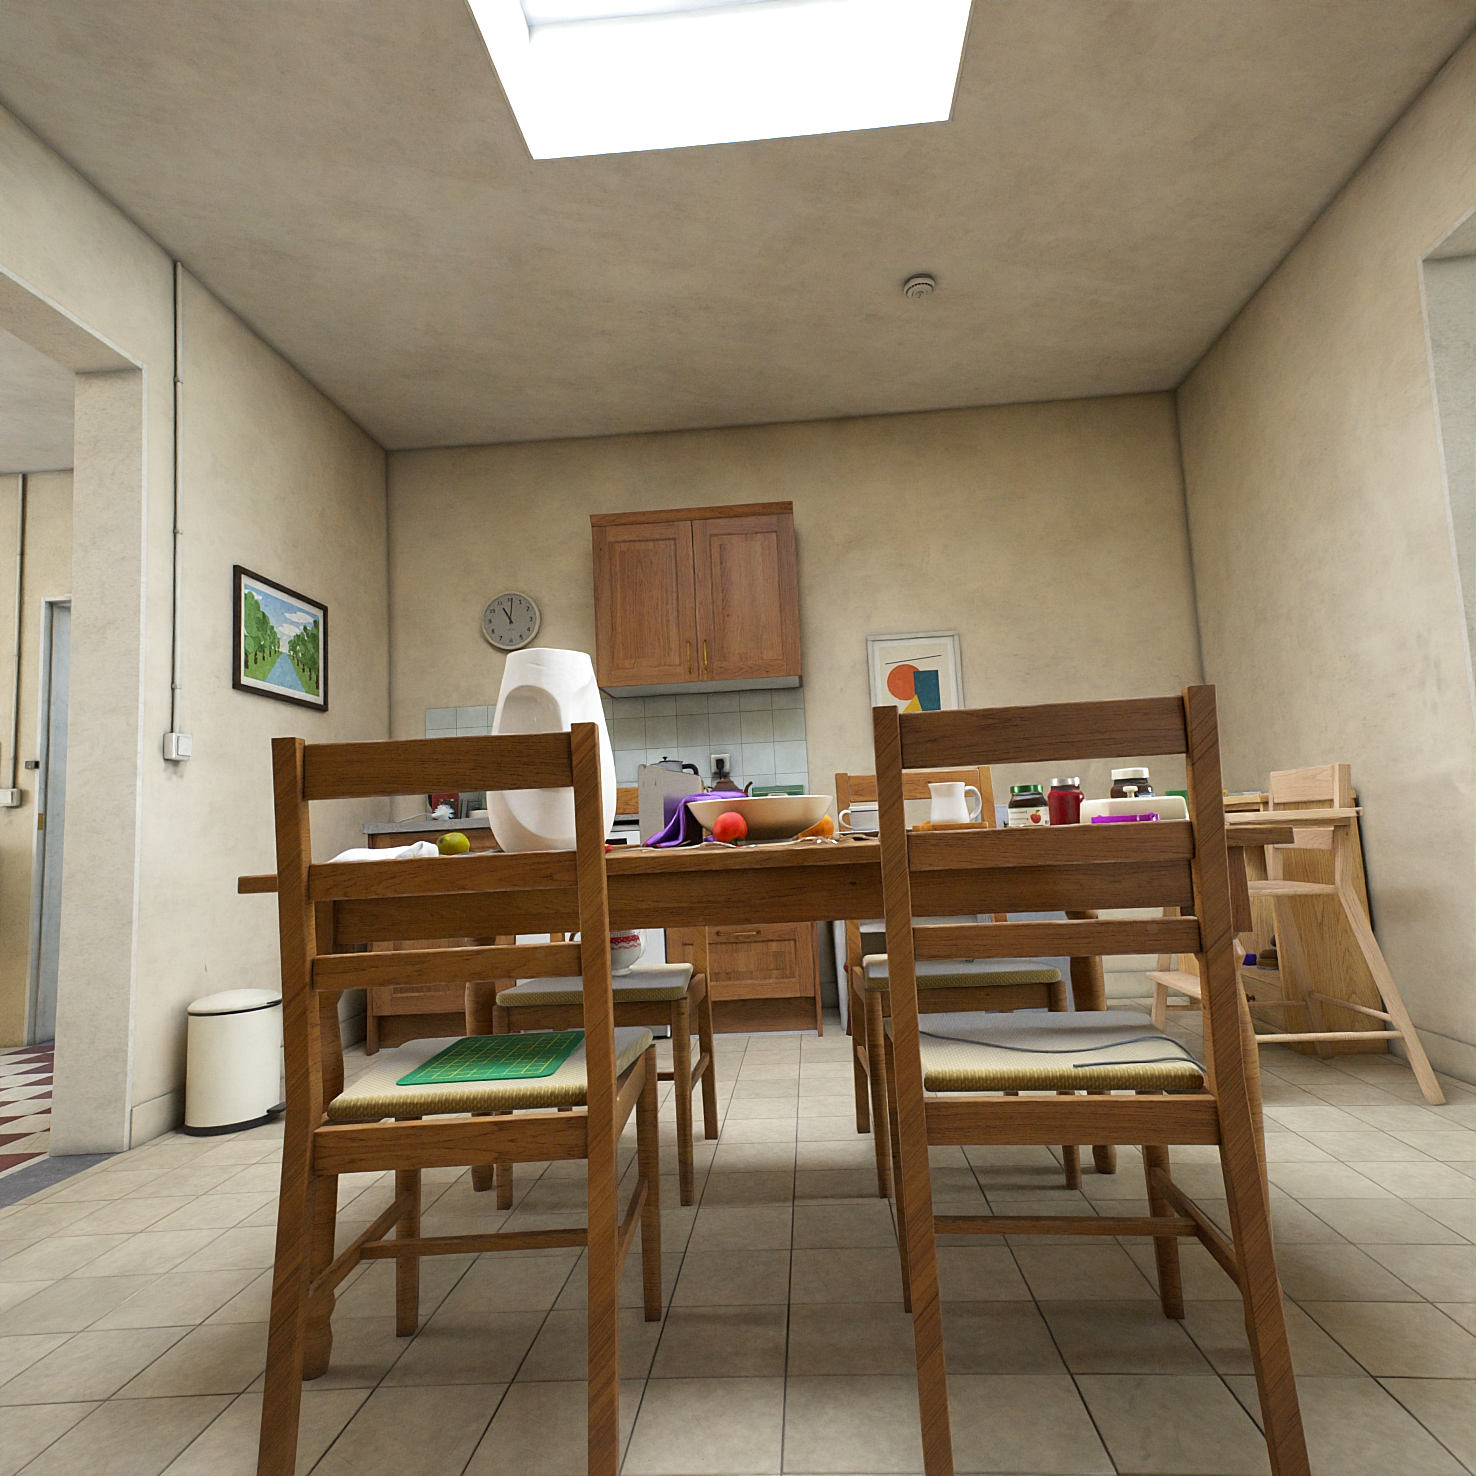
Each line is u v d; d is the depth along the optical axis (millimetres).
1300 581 3360
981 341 3810
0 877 4454
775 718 4294
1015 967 2076
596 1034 1210
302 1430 1314
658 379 3979
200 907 3001
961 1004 2036
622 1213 1981
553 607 4426
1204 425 4059
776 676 3986
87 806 2749
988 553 4320
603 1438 1126
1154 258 3326
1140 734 1176
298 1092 1212
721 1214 1948
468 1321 1574
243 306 3346
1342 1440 1194
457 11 2231
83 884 2724
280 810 1214
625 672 4030
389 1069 1404
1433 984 2784
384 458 4527
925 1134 1181
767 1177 2141
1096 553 4288
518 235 3019
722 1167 2220
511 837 1504
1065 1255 1700
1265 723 3662
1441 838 2707
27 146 2533
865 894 1452
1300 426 3314
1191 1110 1162
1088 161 2826
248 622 3325
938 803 1721
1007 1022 1507
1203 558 4129
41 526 4632
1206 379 4021
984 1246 1747
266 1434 1135
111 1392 1446
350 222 2930
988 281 3399
